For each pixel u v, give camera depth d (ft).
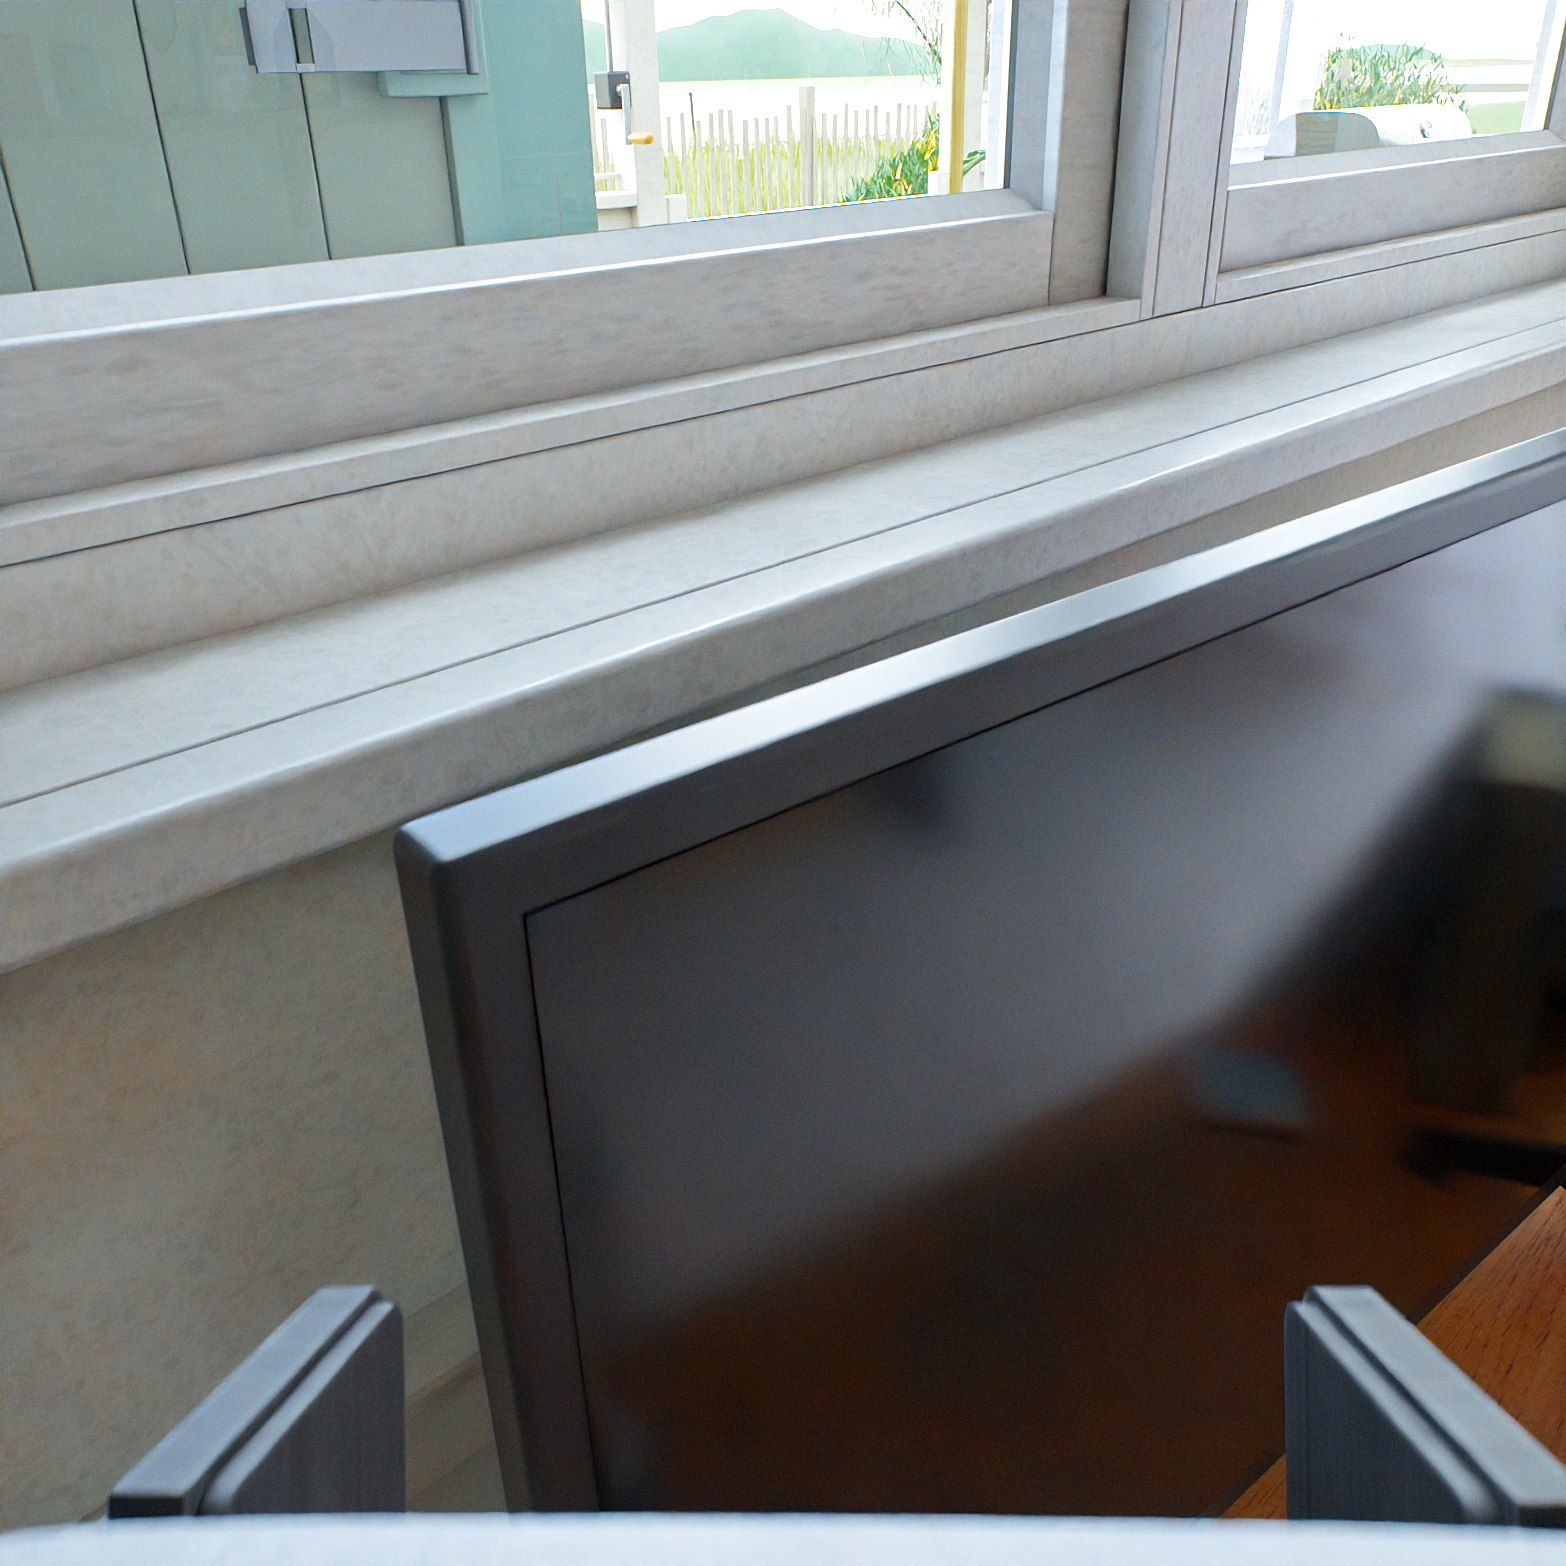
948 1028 0.816
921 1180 0.854
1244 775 0.933
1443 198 2.736
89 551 1.159
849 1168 0.801
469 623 1.262
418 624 1.262
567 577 1.372
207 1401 0.335
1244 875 0.982
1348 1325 0.372
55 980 1.030
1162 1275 1.133
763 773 0.650
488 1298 0.682
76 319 1.191
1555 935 1.468
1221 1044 1.053
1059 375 1.969
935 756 0.722
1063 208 1.968
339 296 1.332
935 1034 0.809
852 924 0.727
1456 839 1.205
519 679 1.139
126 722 1.081
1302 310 2.366
